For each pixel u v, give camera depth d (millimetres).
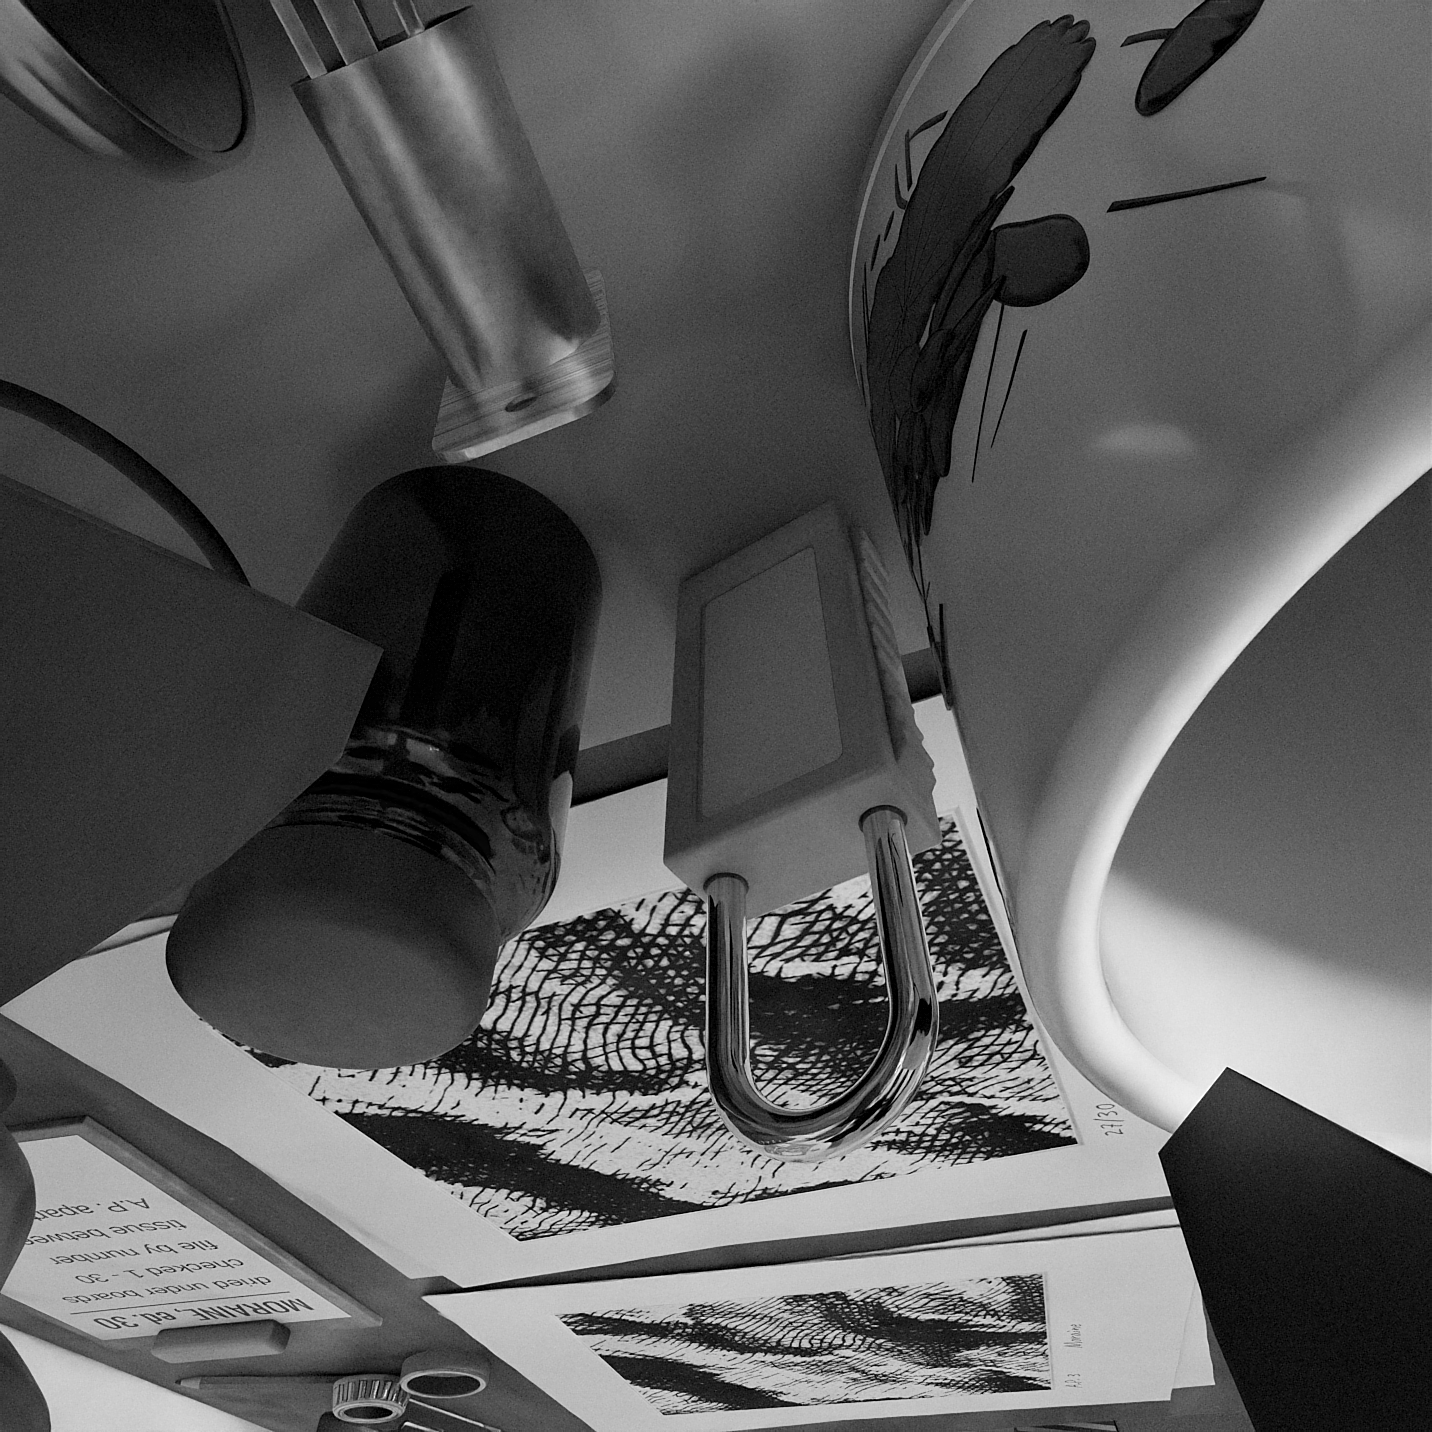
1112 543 55
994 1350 526
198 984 118
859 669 145
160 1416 612
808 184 149
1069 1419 633
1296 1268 63
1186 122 64
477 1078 329
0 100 142
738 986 130
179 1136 366
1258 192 54
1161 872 114
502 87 114
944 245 97
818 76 140
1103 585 55
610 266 157
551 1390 579
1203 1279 70
